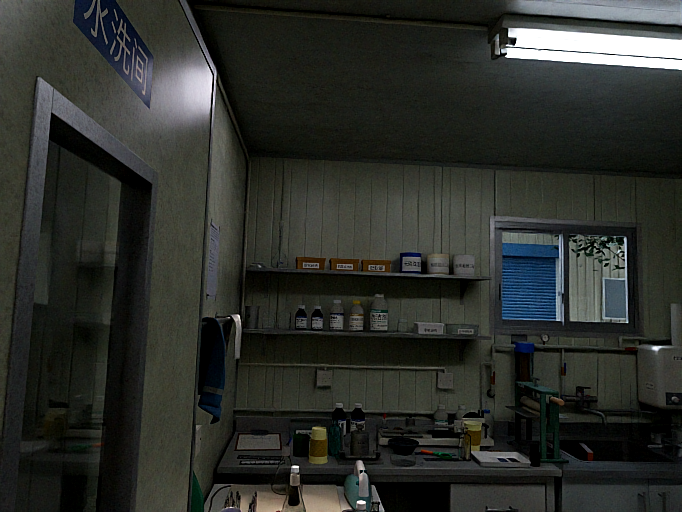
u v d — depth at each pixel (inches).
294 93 84.07
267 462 88.91
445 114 91.04
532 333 118.11
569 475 90.50
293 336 113.98
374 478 89.18
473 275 112.44
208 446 81.26
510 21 59.54
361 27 63.43
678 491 92.52
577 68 72.26
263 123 98.67
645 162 115.85
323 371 112.43
